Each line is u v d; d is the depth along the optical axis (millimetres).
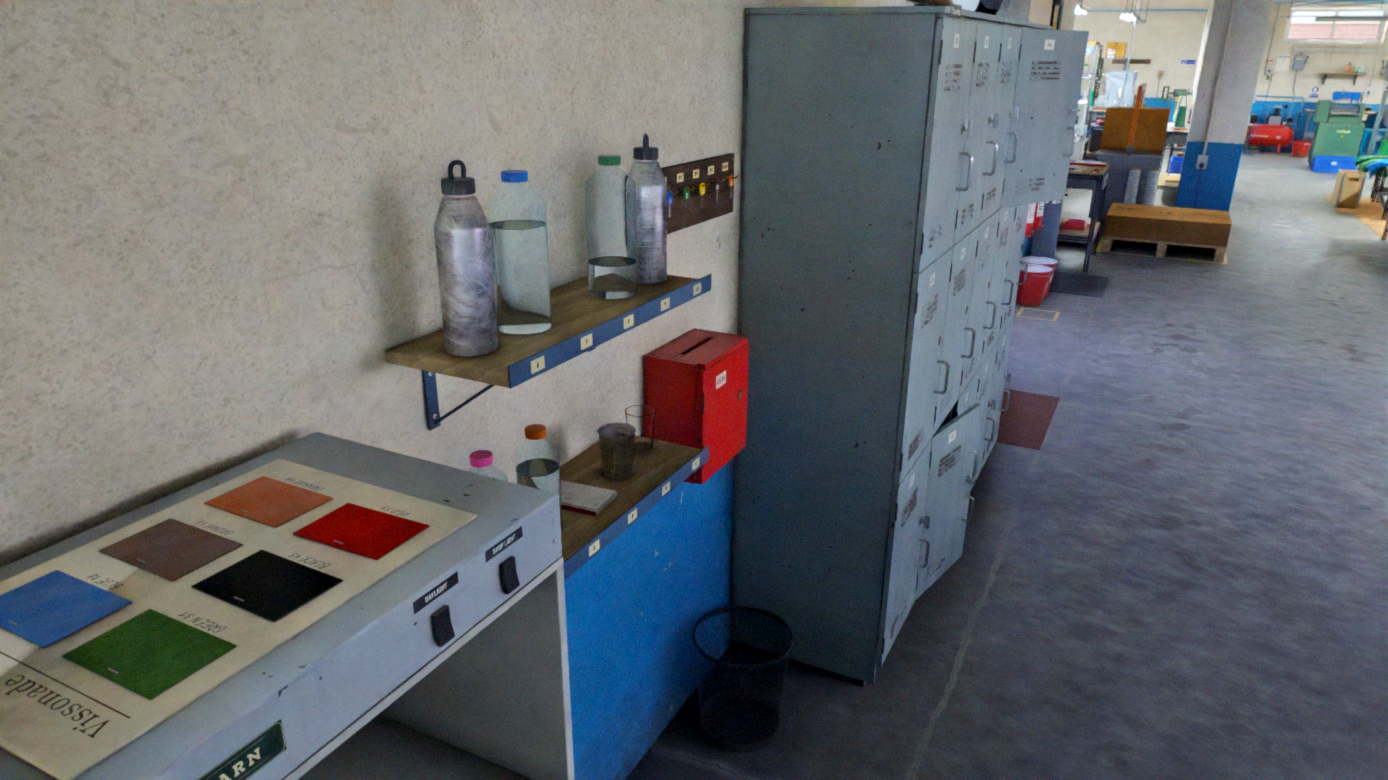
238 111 1030
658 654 2309
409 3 1226
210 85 996
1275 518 3566
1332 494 3765
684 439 1989
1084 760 2338
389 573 852
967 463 2928
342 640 757
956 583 3109
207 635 754
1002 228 3155
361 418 1275
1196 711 2516
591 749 2068
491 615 932
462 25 1321
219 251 1038
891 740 2399
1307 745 2396
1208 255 8194
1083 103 11461
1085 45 3044
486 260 1233
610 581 2013
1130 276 7396
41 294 879
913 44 1982
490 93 1399
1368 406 4712
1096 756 2351
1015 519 3538
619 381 1900
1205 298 6756
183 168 984
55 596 805
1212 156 9060
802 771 2293
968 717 2484
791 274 2283
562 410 1726
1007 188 3030
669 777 2269
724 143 2153
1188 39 16981
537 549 988
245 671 719
